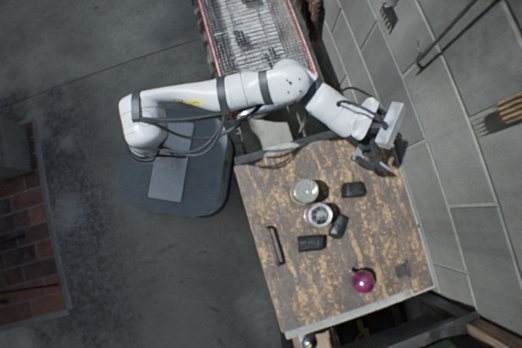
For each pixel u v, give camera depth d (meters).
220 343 1.458
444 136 0.712
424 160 0.838
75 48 1.678
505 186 0.549
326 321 0.907
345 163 0.968
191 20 1.696
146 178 1.269
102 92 1.637
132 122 0.554
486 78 0.523
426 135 0.792
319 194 0.955
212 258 1.516
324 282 0.918
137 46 1.675
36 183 1.556
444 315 0.938
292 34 0.972
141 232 1.533
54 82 1.649
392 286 0.915
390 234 0.937
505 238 0.582
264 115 1.588
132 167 1.275
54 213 1.545
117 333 1.461
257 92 0.554
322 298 0.912
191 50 1.668
